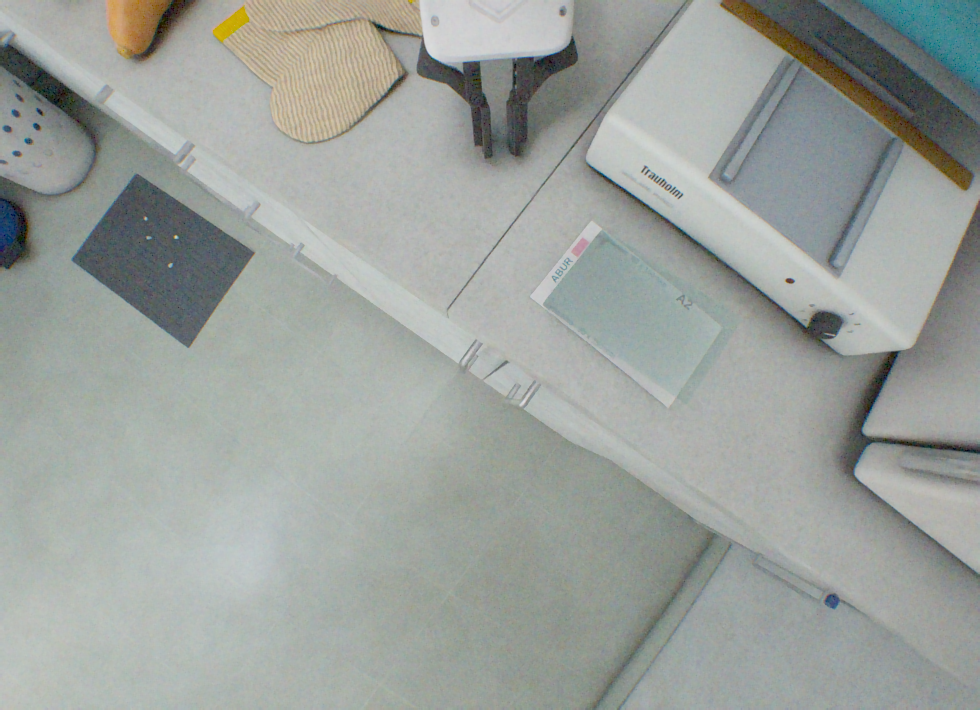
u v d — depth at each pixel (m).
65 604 1.083
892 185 0.254
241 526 1.131
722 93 0.253
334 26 0.309
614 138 0.262
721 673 0.867
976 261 0.269
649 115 0.249
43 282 1.167
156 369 1.160
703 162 0.248
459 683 1.116
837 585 0.296
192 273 1.188
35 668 1.060
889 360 0.315
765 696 0.747
